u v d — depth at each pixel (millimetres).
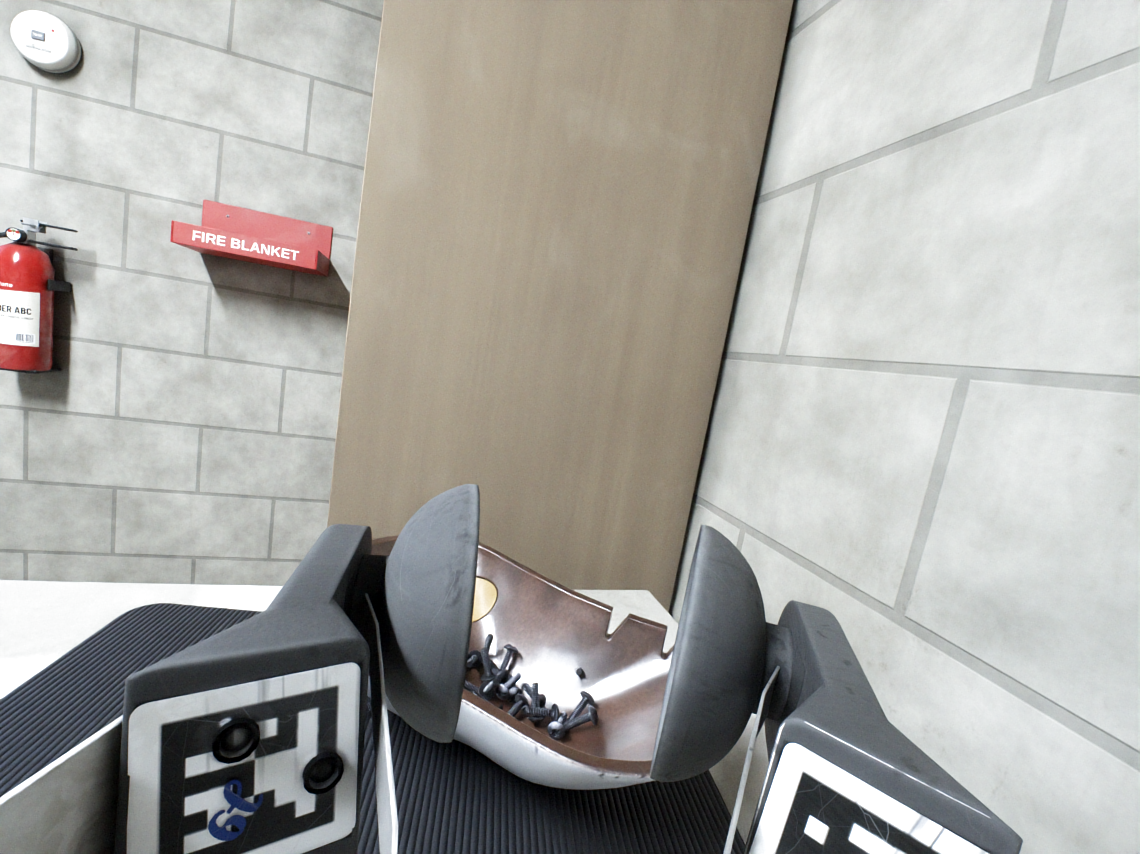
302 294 1391
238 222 1310
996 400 339
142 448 1340
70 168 1186
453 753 280
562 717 297
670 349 615
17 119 1139
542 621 352
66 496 1306
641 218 572
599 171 548
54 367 1248
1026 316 327
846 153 491
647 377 612
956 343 369
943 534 362
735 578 70
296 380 1426
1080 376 296
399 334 516
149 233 1259
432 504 77
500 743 225
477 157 508
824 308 497
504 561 389
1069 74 316
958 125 385
